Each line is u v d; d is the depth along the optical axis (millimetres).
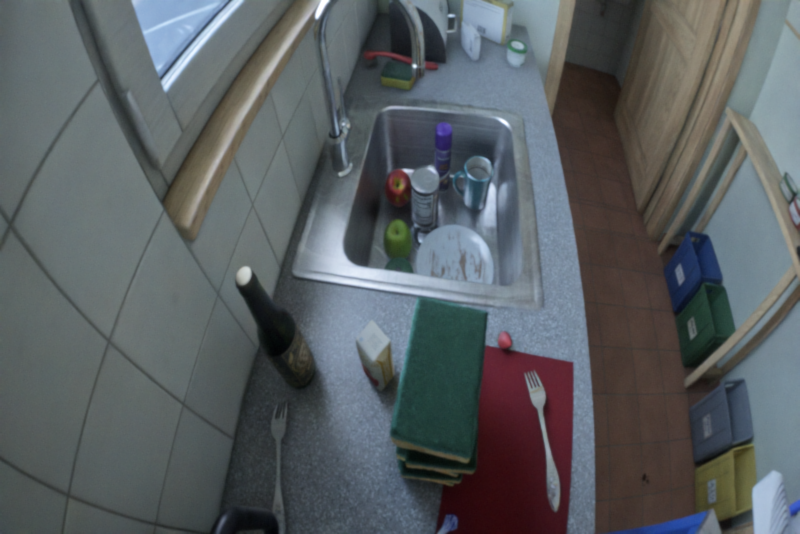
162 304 328
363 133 824
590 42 2511
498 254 838
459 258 834
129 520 244
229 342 478
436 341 353
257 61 525
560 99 2401
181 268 361
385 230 818
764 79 784
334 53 817
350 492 450
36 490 126
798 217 584
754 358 908
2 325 114
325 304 604
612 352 1416
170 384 341
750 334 961
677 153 1380
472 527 415
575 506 409
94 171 214
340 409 512
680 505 995
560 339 542
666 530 436
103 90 210
